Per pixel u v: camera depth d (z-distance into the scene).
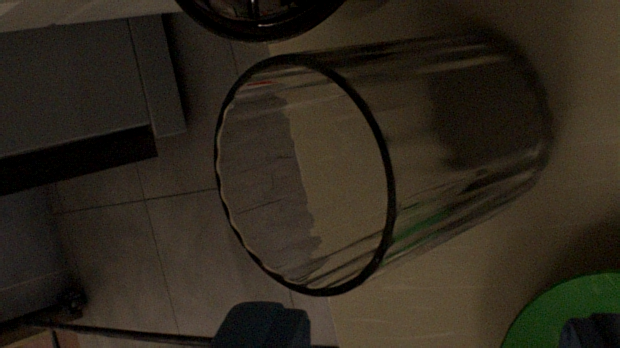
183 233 1.682
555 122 0.262
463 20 0.278
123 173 1.794
